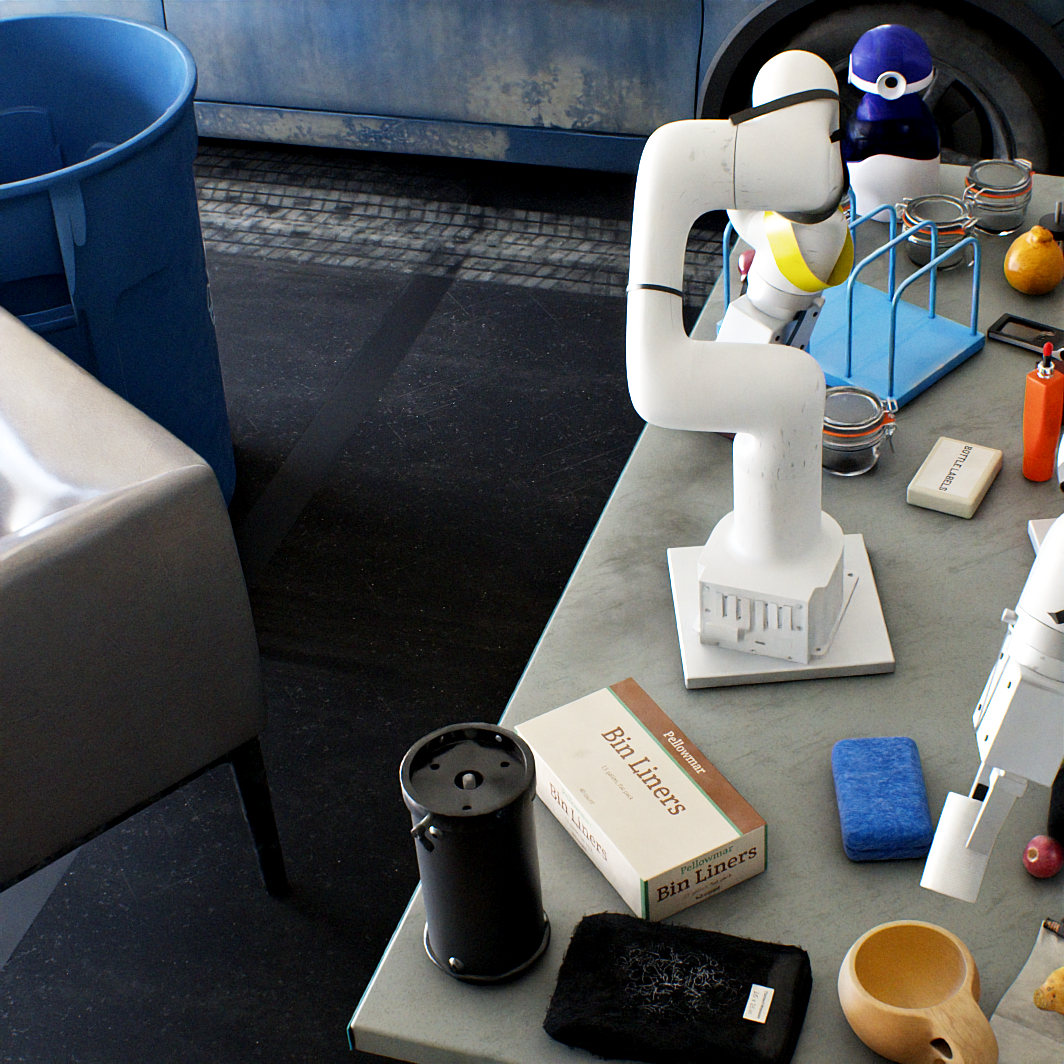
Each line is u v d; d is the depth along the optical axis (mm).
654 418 1967
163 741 2782
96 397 2784
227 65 4355
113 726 2713
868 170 2668
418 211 4579
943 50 3854
